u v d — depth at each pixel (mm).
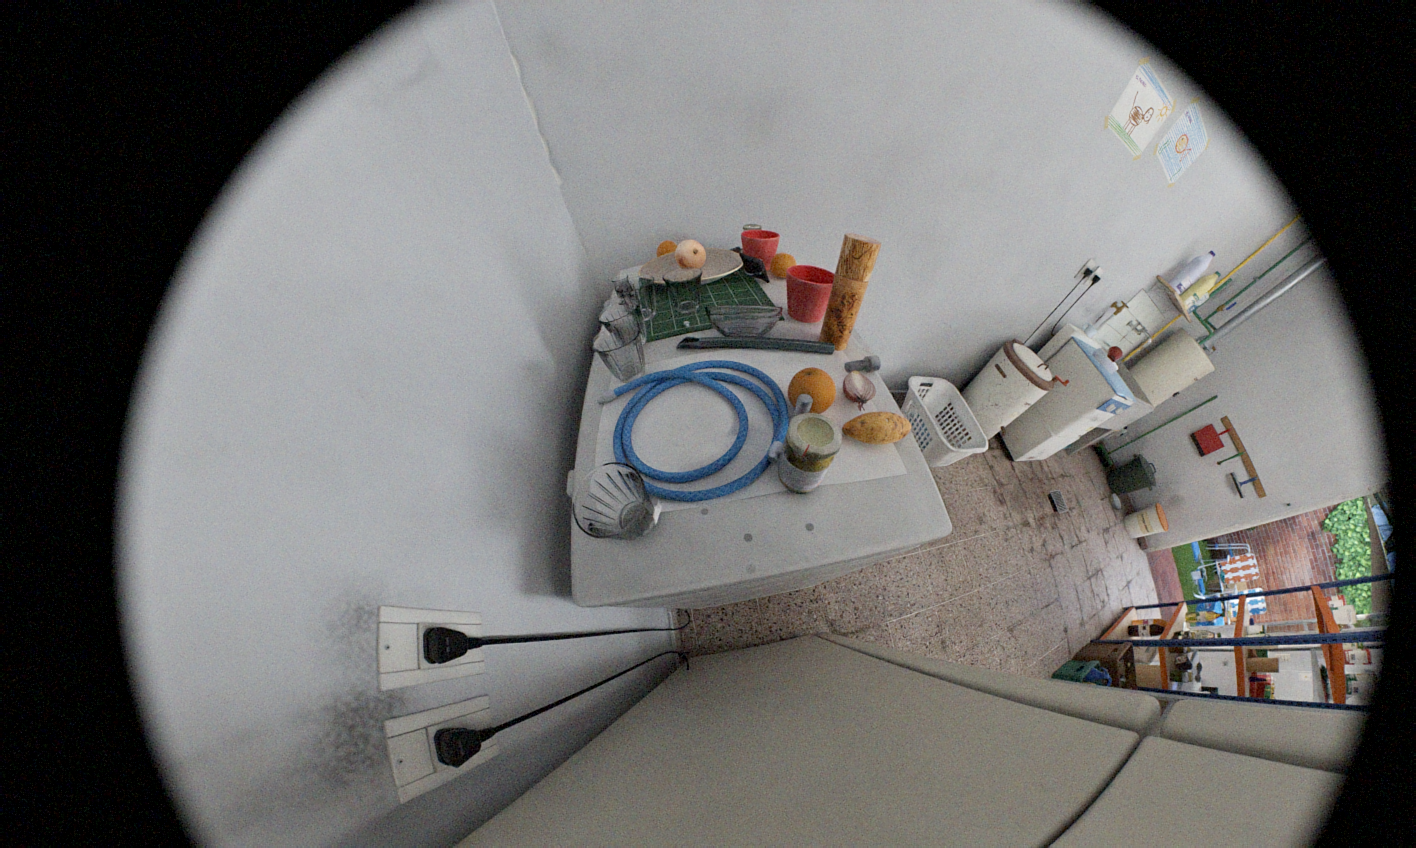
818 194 422
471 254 153
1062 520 1310
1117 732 71
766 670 612
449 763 109
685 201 412
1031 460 1400
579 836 114
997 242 466
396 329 100
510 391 294
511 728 210
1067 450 1492
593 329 591
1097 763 64
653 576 298
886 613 1128
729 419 359
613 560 302
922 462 353
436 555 174
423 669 130
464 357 196
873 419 310
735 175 361
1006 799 84
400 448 132
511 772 182
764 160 326
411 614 132
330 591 67
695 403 367
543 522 376
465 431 216
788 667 598
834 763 192
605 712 422
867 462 347
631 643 632
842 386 387
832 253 617
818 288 352
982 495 1320
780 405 346
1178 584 1190
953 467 1363
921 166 296
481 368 229
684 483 329
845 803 137
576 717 337
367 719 70
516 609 282
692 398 370
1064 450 1519
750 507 324
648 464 336
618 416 360
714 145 277
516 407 312
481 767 150
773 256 480
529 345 326
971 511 1286
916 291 749
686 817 145
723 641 1083
